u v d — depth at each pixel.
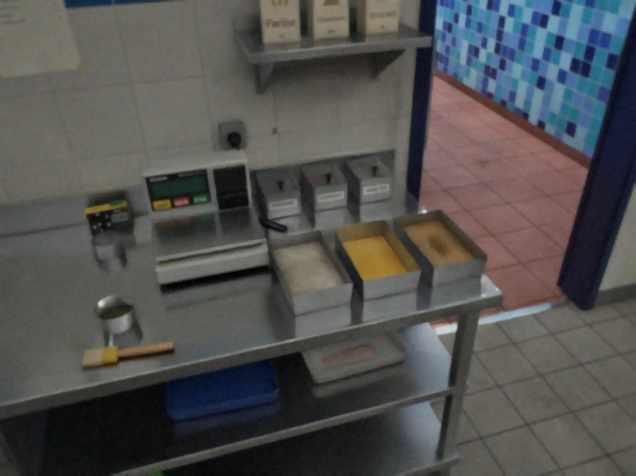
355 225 1.495
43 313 1.304
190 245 1.375
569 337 2.471
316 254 1.426
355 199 1.741
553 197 3.554
